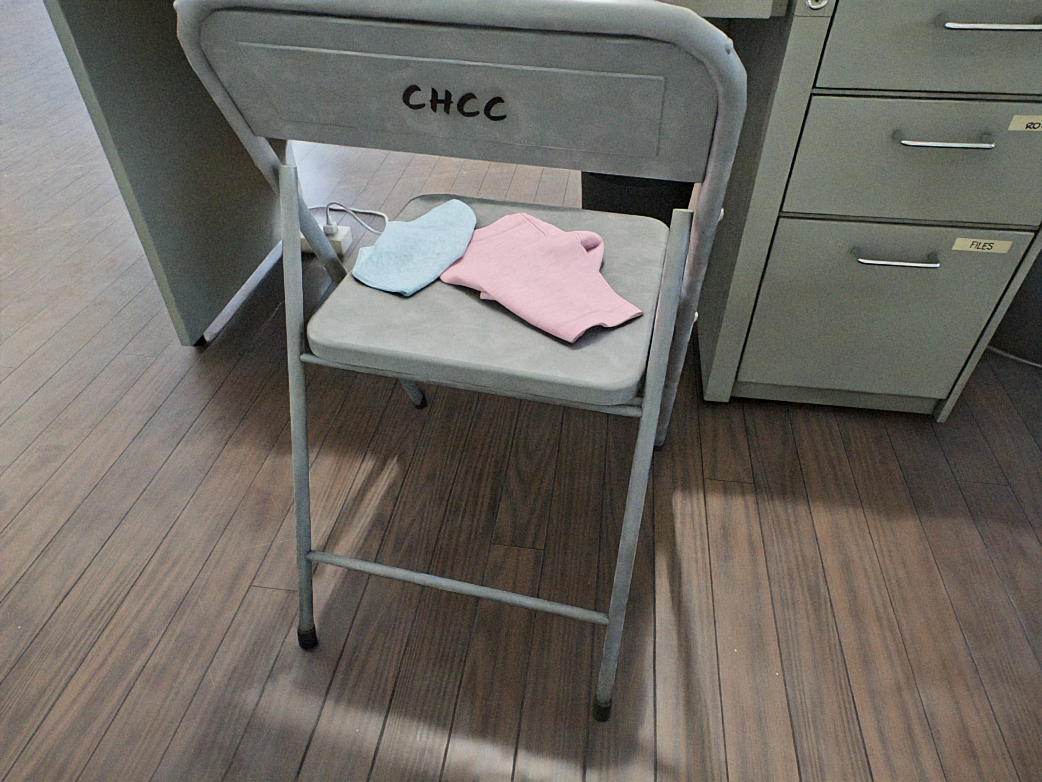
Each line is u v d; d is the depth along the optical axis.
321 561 0.887
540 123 0.576
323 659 0.936
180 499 1.145
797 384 1.251
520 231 0.918
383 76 0.567
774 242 1.084
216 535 1.090
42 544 1.078
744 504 1.141
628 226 0.953
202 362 1.417
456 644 0.952
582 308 0.773
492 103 0.567
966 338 1.146
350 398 1.335
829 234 1.064
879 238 1.057
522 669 0.926
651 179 1.598
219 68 0.604
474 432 1.266
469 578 1.031
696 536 1.091
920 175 0.991
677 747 0.852
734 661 0.936
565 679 0.916
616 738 0.860
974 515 1.127
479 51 0.525
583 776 0.827
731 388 1.277
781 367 1.232
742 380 1.262
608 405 0.728
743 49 1.244
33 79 2.738
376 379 1.379
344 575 1.035
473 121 0.591
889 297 1.118
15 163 2.144
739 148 1.183
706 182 0.597
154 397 1.336
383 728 0.868
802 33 0.898
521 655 0.940
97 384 1.364
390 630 0.968
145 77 1.216
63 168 2.122
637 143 0.573
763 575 1.038
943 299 1.108
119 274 1.670
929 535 1.096
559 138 0.587
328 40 0.548
